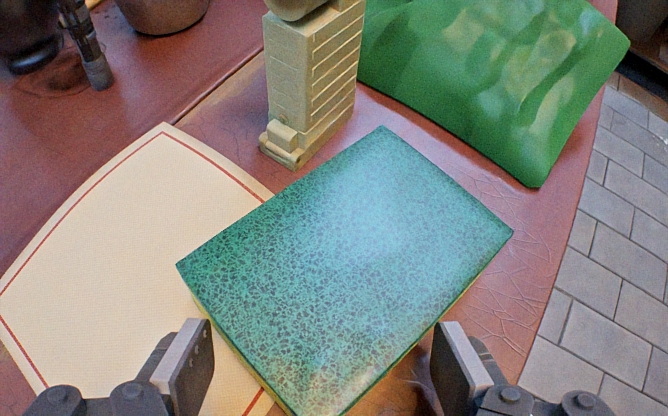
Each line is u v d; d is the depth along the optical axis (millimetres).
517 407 86
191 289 124
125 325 146
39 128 196
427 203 151
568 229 189
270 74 164
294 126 180
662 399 873
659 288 1059
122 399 82
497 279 172
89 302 149
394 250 139
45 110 203
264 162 195
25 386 127
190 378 106
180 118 208
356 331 122
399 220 146
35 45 206
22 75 219
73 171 183
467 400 98
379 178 156
